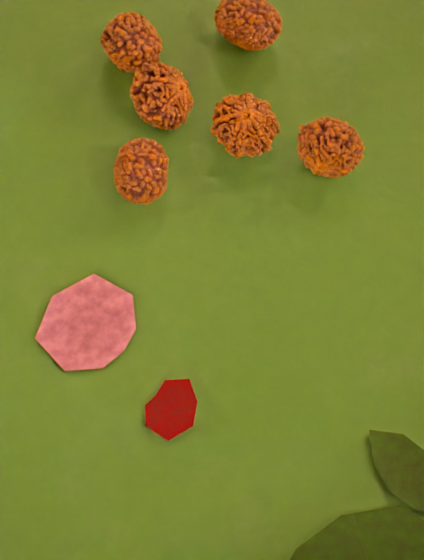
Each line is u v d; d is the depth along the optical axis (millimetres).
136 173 362
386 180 384
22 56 397
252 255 375
